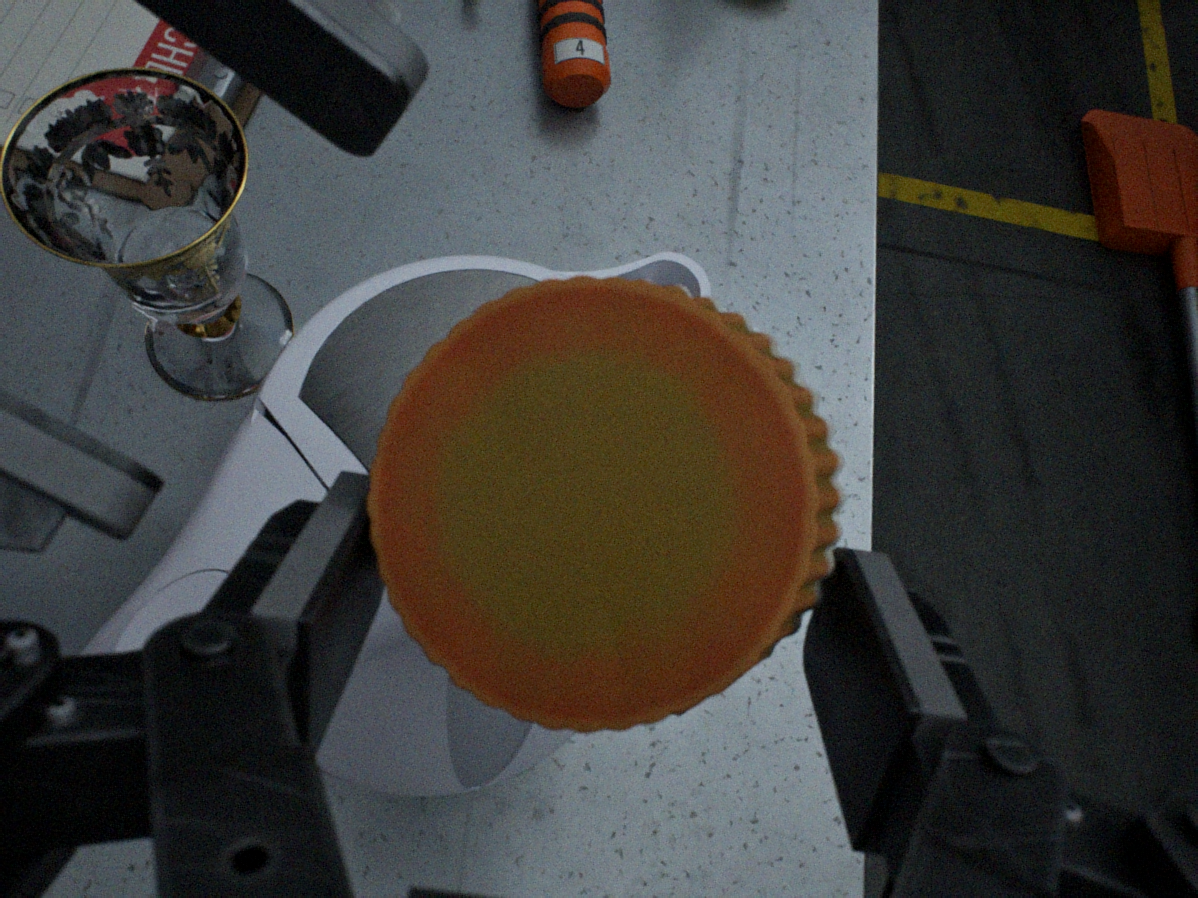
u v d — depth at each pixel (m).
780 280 0.483
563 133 0.494
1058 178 1.579
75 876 0.348
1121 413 1.439
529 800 0.381
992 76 1.636
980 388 1.415
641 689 0.106
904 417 1.379
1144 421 1.440
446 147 0.480
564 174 0.485
